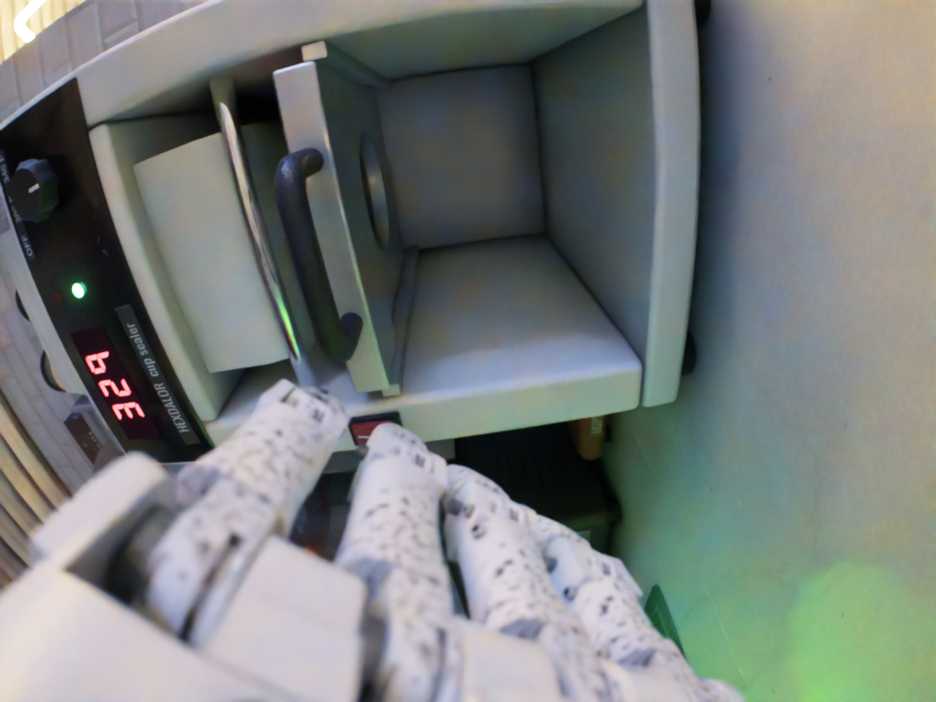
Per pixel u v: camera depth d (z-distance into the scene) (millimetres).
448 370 258
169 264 201
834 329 130
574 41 245
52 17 1650
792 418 162
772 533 177
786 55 117
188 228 193
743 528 205
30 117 131
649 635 53
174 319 208
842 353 127
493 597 51
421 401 241
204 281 209
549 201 424
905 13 58
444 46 225
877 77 80
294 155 145
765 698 161
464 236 462
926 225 80
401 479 65
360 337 215
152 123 185
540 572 59
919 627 76
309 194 177
